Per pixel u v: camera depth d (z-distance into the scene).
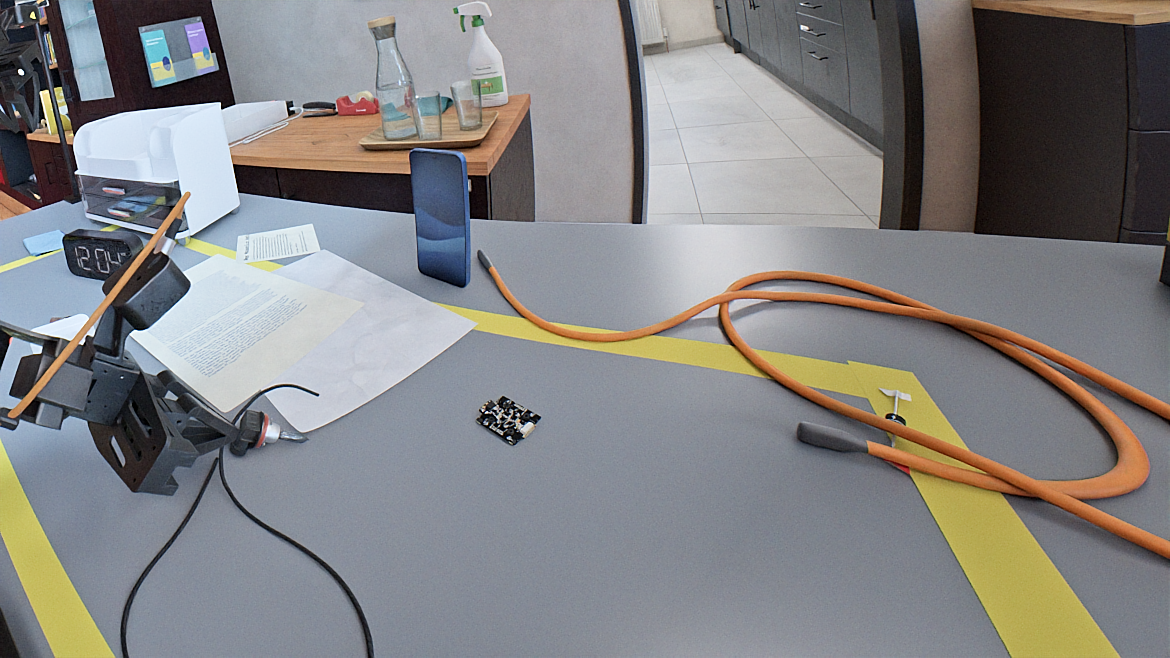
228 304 0.500
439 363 0.270
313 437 0.253
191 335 0.454
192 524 0.203
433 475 0.168
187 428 0.258
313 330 0.393
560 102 1.252
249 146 1.270
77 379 0.220
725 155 0.857
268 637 0.103
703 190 0.819
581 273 0.263
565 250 0.308
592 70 1.114
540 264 0.314
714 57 1.622
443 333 0.303
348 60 2.240
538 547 0.083
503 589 0.074
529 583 0.069
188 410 0.230
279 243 0.628
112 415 0.231
